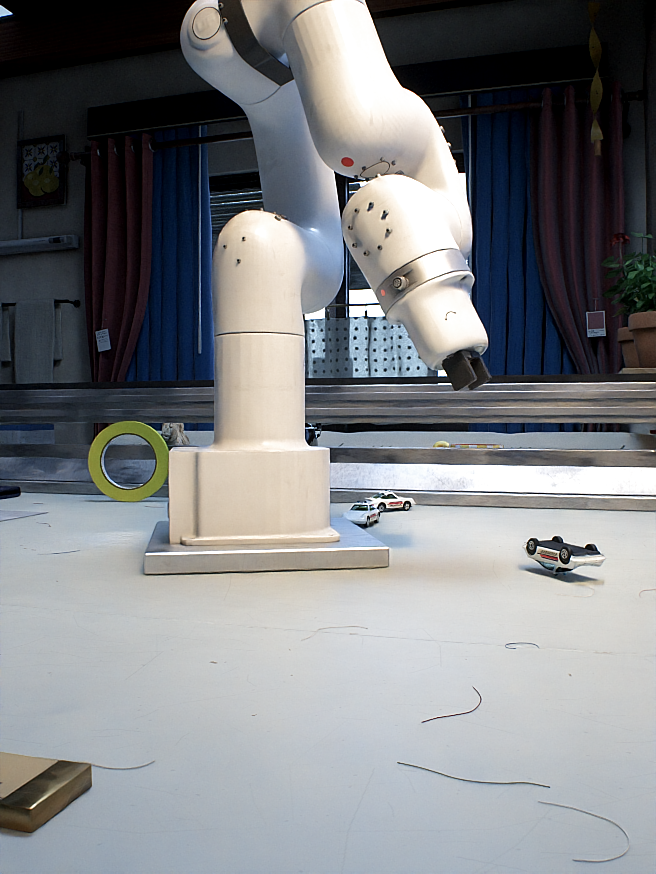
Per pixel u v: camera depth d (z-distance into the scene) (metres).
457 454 1.247
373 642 0.427
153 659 0.396
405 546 0.746
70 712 0.323
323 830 0.230
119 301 3.318
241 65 0.692
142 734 0.301
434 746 0.290
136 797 0.250
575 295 2.766
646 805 0.242
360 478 1.138
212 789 0.256
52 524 0.897
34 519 0.941
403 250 0.619
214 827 0.232
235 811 0.242
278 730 0.306
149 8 3.002
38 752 0.283
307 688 0.354
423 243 0.619
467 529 0.856
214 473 0.647
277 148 0.799
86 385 1.426
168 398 1.372
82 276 3.643
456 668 0.382
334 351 3.286
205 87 3.445
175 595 0.541
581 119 2.798
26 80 3.710
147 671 0.377
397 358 3.219
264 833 0.228
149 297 3.388
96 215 3.282
